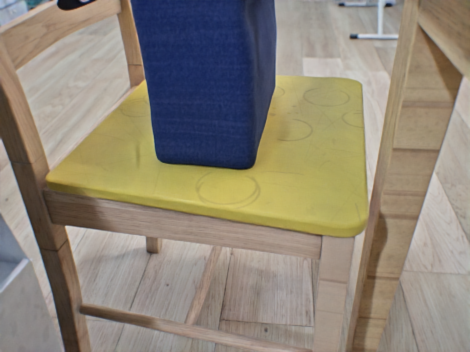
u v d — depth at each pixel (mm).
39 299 492
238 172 558
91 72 2156
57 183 552
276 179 543
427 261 1050
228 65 492
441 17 374
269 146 611
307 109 707
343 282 516
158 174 558
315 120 674
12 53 537
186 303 960
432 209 1213
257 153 596
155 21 482
